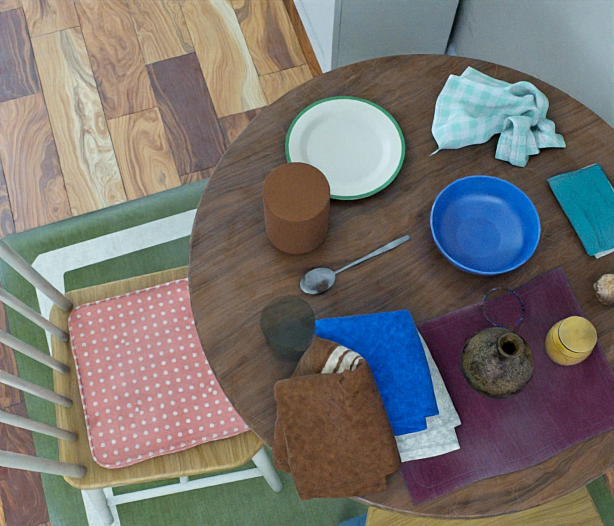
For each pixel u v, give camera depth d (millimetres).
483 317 1227
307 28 2249
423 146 1350
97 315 1502
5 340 1280
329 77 1403
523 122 1303
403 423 1111
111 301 1515
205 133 2226
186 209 2129
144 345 1474
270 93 2282
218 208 1299
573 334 1137
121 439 1411
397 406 1109
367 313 1230
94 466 1420
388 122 1350
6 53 2326
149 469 1419
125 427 1419
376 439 1084
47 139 2212
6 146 2202
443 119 1367
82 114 2246
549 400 1178
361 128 1355
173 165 2185
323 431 1112
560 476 1137
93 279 2046
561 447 1150
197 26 2373
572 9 1564
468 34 2079
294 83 2296
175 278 1565
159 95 2274
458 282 1253
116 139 2215
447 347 1208
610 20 1452
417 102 1385
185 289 1525
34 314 1387
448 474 1132
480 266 1249
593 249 1265
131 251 2079
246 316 1226
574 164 1340
